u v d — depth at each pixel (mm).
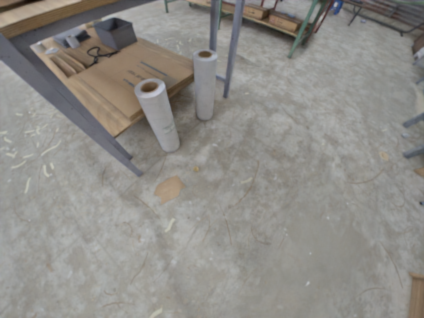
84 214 801
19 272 637
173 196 882
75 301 608
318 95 1420
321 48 1985
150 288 662
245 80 1448
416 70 1979
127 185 900
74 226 767
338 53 1960
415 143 1203
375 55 2076
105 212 816
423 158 1123
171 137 880
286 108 1290
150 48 1288
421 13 2722
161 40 1811
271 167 1006
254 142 1095
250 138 1110
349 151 1108
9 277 621
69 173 912
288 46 1915
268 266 732
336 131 1201
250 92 1362
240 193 914
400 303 646
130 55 1151
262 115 1229
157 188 899
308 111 1293
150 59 1124
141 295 645
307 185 956
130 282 667
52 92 334
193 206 865
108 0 373
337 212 876
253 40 1925
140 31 1946
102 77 1001
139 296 643
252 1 2965
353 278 705
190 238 783
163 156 1007
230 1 2859
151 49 1279
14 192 826
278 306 647
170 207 855
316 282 698
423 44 2098
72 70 1107
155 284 672
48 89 323
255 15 1875
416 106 1494
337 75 1647
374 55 2071
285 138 1129
